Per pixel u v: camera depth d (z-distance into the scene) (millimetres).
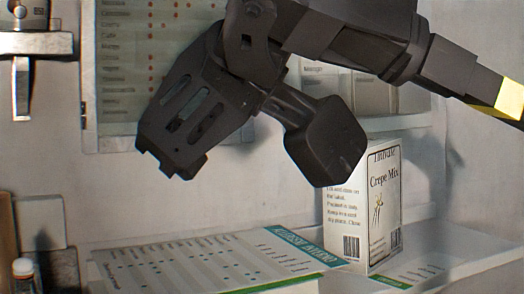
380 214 1199
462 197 1646
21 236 925
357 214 1150
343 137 406
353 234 1154
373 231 1170
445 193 1608
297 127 391
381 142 1229
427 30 371
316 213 1363
